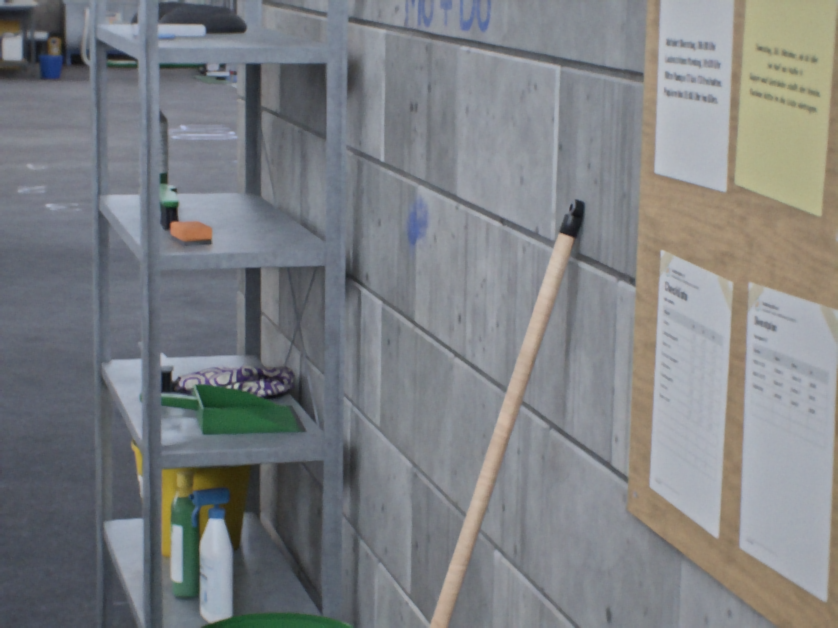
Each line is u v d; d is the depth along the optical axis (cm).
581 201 269.1
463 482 330.6
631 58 250.5
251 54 382.2
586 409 270.9
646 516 246.6
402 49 359.8
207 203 457.9
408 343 362.6
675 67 232.5
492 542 317.7
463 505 331.0
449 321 335.6
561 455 281.7
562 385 280.3
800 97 201.2
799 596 205.6
